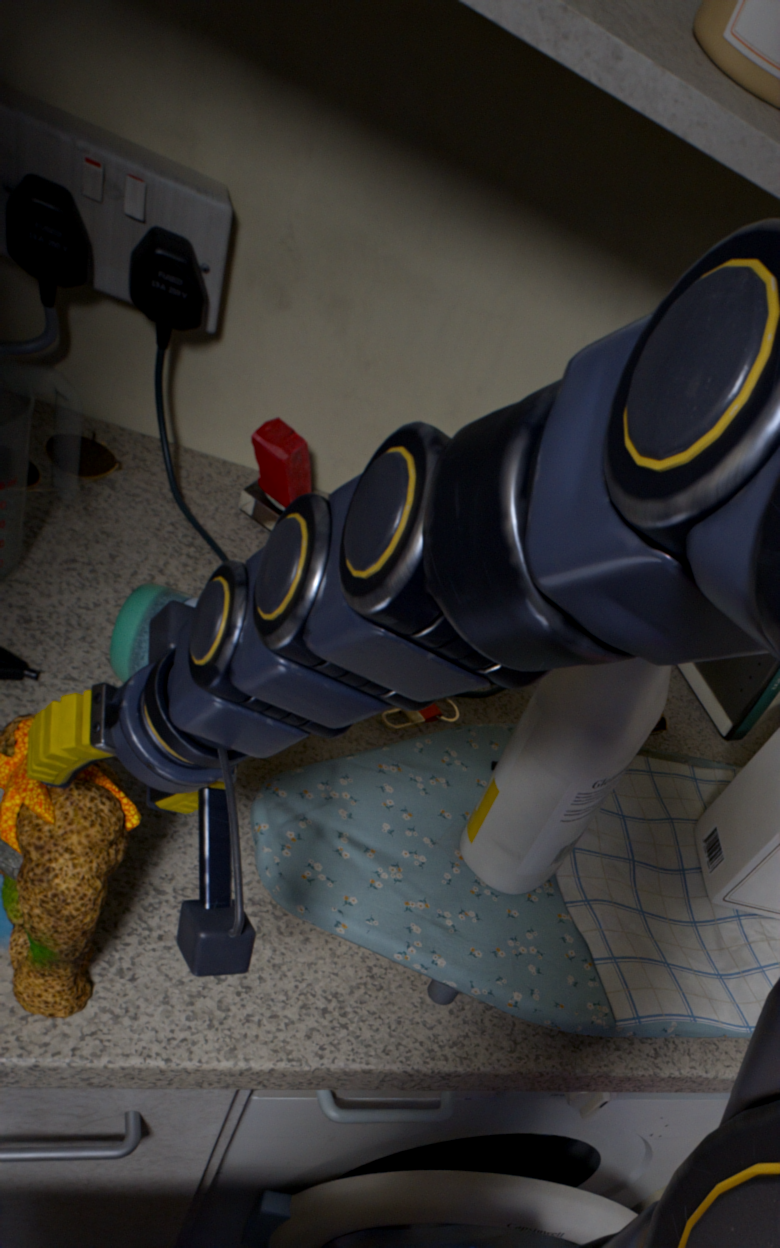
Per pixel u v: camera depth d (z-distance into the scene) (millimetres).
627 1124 1040
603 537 179
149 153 646
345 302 754
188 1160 794
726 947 796
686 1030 744
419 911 665
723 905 810
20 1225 852
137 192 641
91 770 504
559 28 418
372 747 779
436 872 687
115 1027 585
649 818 820
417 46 630
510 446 197
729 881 781
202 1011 616
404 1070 669
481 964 671
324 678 301
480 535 207
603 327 808
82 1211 852
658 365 160
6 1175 746
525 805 631
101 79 615
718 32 466
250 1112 811
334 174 681
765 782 750
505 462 198
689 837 834
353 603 245
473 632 231
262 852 629
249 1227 1022
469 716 847
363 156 676
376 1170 1365
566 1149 1257
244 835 687
